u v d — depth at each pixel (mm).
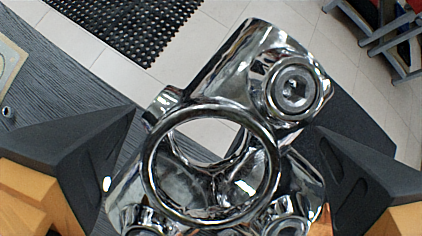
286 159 93
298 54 70
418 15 985
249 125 75
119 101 277
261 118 78
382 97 1558
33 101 243
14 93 235
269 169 80
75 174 51
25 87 242
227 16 1281
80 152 54
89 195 59
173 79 1122
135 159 96
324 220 316
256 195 85
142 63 1084
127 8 1118
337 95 1386
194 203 127
